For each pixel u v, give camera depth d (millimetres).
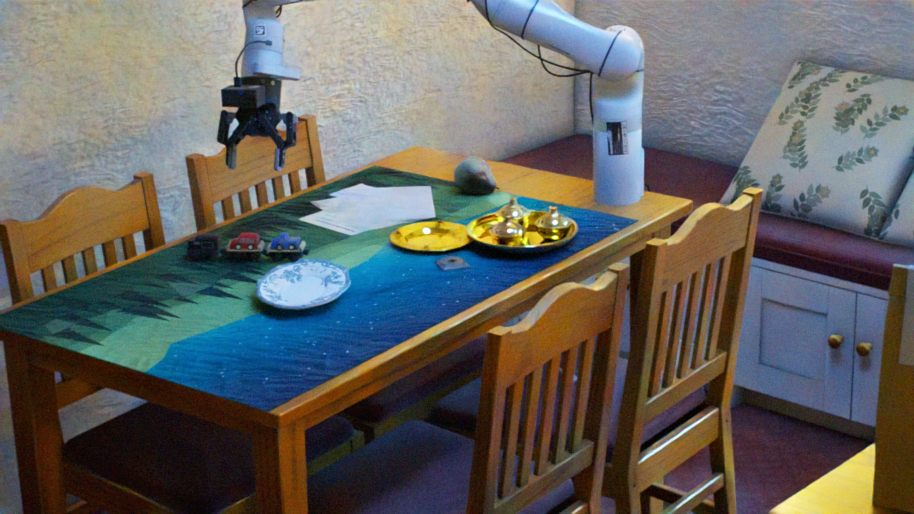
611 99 3727
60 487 3401
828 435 4532
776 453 4448
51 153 4049
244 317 3268
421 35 4822
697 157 5111
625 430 3409
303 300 3315
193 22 4262
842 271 4365
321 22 4559
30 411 3315
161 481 3364
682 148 5135
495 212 3751
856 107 4581
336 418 3587
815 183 4524
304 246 3514
